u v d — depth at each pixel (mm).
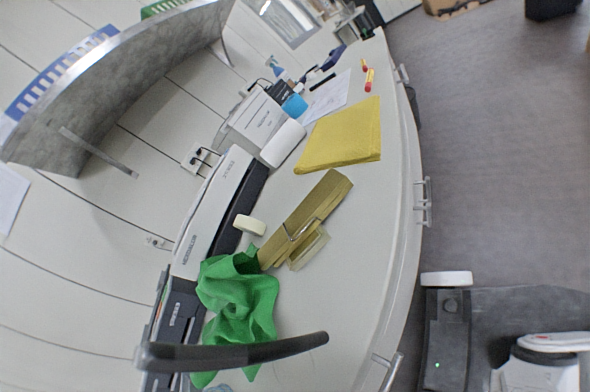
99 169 312
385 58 247
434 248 543
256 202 343
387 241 111
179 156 512
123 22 259
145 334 262
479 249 391
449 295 310
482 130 513
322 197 149
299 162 252
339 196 149
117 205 356
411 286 392
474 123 558
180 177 517
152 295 403
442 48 903
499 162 414
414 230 337
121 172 367
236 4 613
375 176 149
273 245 168
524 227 271
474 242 417
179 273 218
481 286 329
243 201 313
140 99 389
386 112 177
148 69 326
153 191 447
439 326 292
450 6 920
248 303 159
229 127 383
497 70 455
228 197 292
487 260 350
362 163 171
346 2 1992
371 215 133
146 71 324
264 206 303
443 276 358
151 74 358
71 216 242
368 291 101
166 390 157
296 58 981
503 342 145
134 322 333
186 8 241
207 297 217
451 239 500
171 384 170
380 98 200
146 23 185
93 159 295
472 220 455
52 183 196
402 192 123
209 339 119
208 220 263
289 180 280
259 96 435
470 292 281
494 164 433
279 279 176
